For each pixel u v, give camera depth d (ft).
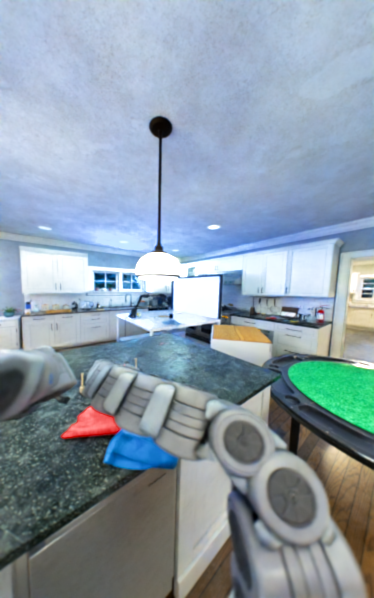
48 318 9.664
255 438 0.776
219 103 2.779
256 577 0.578
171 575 1.954
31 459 1.482
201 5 1.821
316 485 0.696
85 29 2.001
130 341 4.797
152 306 14.168
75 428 1.769
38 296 10.840
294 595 0.558
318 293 7.818
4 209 6.702
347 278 7.751
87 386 1.260
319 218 7.162
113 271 13.485
